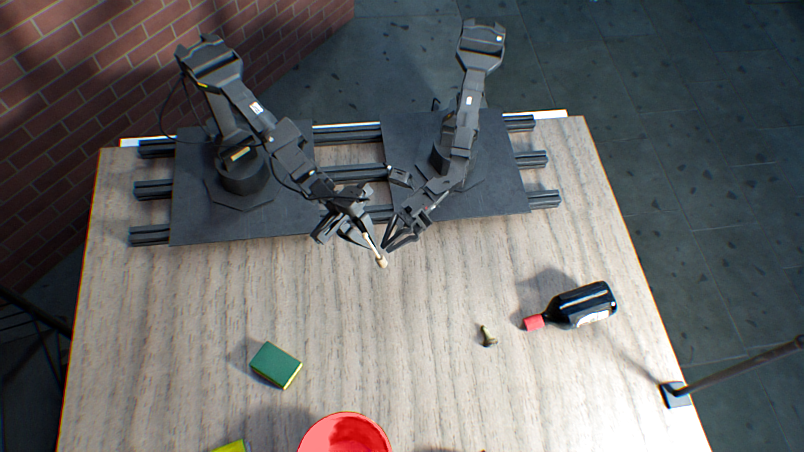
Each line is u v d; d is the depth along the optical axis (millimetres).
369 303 1359
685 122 2955
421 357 1305
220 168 1362
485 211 1467
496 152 1569
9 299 1484
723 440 2138
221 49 1066
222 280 1354
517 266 1447
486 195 1493
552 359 1331
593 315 1298
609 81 3054
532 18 3255
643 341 1375
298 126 1550
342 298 1359
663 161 2806
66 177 2035
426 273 1413
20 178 1870
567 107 2928
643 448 1247
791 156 2905
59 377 1633
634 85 3057
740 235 2624
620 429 1264
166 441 1165
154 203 1441
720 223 2648
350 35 3047
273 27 2564
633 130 2891
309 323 1321
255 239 1417
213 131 1450
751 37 3359
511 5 3295
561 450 1229
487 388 1283
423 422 1232
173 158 1515
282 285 1362
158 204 1441
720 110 3025
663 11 3403
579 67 3087
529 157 1587
